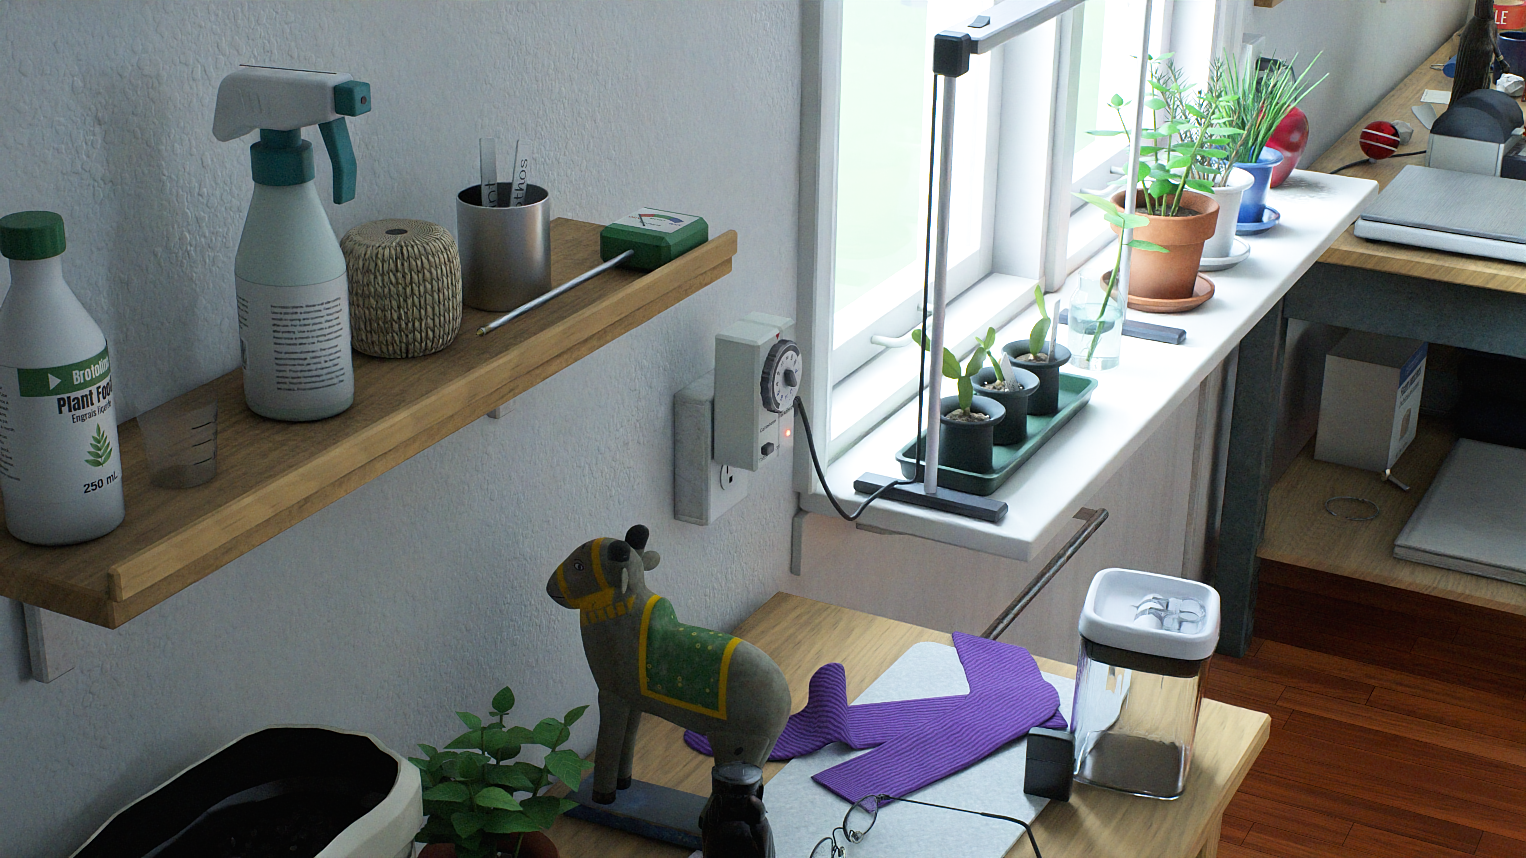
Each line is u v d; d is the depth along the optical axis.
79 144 1.165
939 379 2.005
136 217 1.215
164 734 1.323
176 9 1.211
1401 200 3.329
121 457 1.185
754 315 1.830
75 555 1.074
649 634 1.608
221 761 1.326
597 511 1.748
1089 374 2.372
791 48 1.895
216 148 1.262
